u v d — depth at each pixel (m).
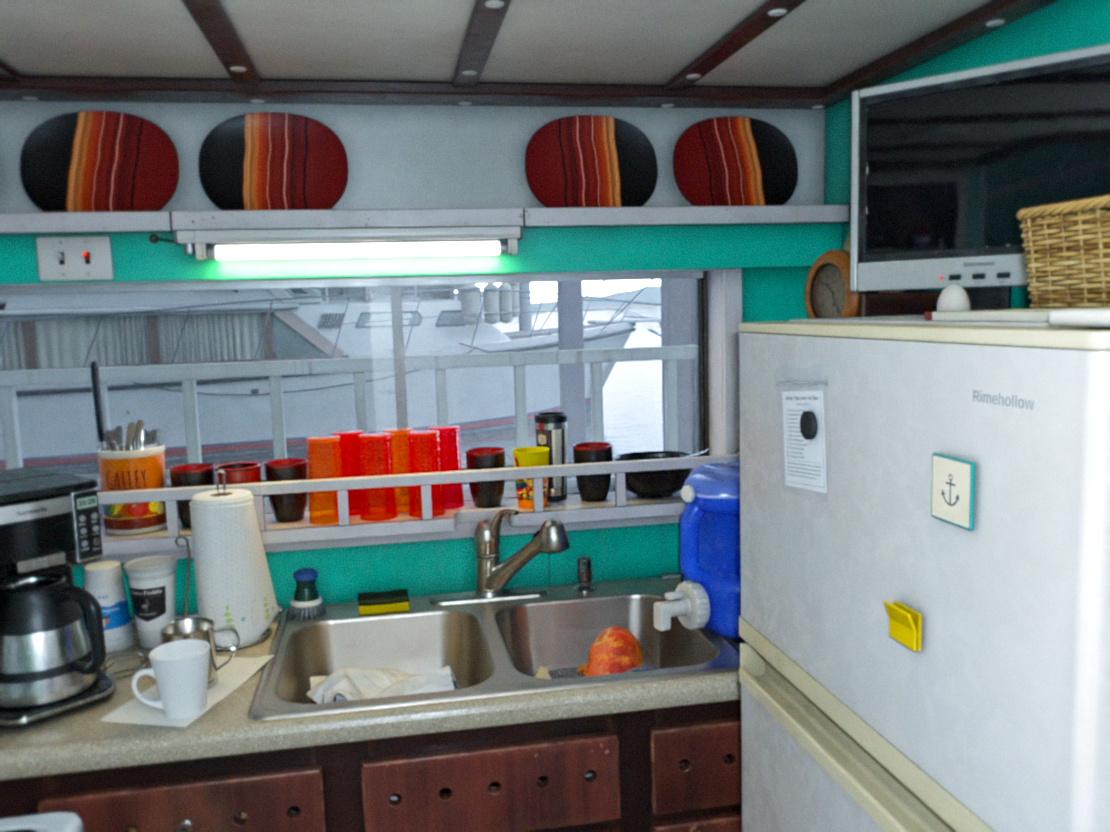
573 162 2.027
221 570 1.738
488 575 1.980
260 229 1.816
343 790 1.488
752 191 2.095
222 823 1.439
